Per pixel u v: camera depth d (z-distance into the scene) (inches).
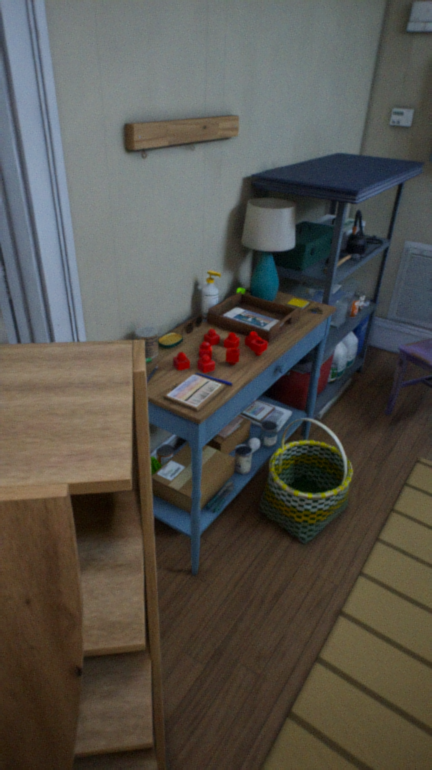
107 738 35.10
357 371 131.46
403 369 107.94
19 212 51.71
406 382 112.46
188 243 76.61
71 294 58.86
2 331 144.83
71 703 29.10
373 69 113.68
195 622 70.49
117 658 39.87
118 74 55.26
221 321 79.50
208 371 68.19
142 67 57.75
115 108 56.47
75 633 25.36
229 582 76.18
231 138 76.88
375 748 57.81
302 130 95.11
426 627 70.75
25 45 44.84
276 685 63.59
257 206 86.02
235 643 68.09
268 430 89.08
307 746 57.64
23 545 21.35
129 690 37.85
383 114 117.28
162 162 65.82
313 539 83.73
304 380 104.18
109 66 53.93
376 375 130.33
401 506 90.35
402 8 106.46
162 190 67.64
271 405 101.88
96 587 30.93
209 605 72.79
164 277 74.41
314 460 92.63
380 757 57.06
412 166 95.12
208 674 64.48
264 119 82.84
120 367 28.84
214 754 56.96
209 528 85.03
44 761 32.69
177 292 78.48
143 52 57.15
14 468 21.37
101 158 57.16
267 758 56.50
